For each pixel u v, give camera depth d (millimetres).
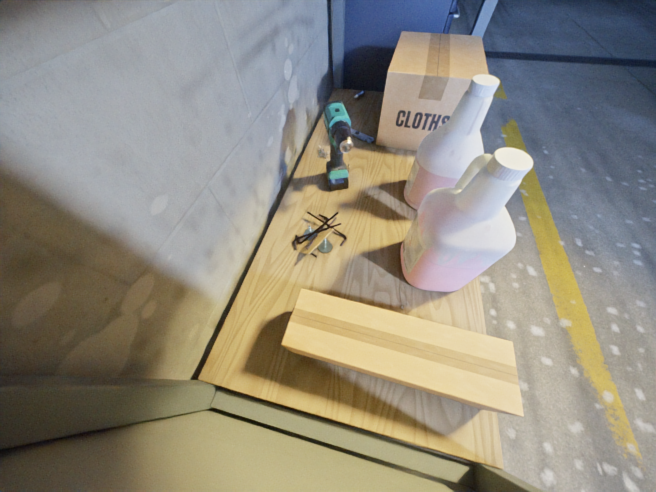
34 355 214
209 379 418
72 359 246
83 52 209
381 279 517
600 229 818
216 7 348
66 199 216
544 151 1062
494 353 341
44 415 176
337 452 380
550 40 1809
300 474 258
